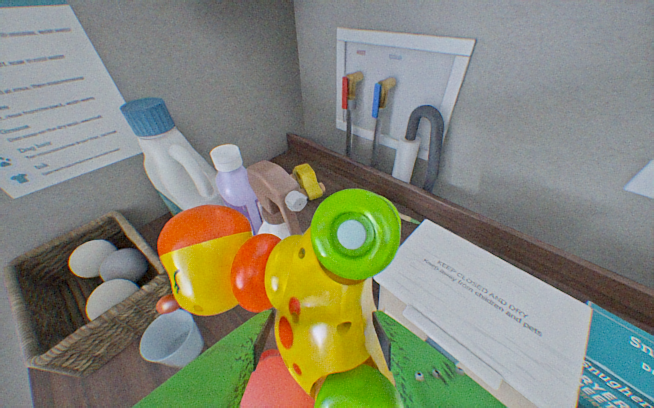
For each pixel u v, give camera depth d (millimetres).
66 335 372
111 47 408
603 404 284
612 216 413
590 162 397
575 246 474
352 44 564
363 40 534
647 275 423
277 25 610
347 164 658
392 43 497
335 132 756
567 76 365
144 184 538
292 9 622
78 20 370
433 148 508
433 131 491
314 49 648
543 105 400
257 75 628
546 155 431
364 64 570
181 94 516
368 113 633
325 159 711
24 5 329
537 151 437
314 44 640
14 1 322
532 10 354
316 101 742
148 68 457
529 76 393
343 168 678
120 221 455
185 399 70
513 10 367
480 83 442
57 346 294
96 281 451
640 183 367
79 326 389
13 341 482
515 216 521
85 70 396
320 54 643
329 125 758
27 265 409
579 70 354
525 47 379
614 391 267
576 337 246
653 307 365
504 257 483
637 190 373
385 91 524
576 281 419
